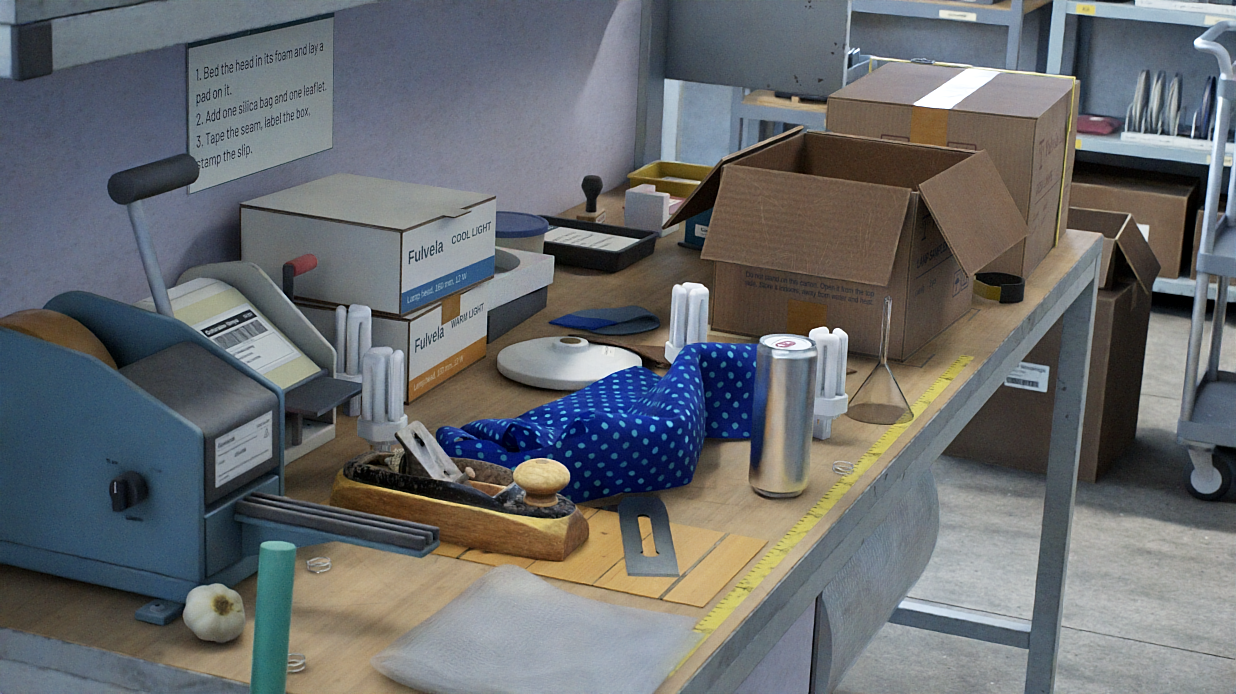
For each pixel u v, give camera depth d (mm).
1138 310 4688
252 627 1719
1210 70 6123
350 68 2540
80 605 1745
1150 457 4755
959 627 3415
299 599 1777
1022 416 4606
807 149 2785
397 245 2234
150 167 1842
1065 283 2968
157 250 2221
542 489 1878
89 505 1746
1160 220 5883
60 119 2038
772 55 3498
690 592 1824
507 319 2556
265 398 1784
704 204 2679
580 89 3188
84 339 1803
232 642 1690
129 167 2154
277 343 2118
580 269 2867
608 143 3320
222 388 1768
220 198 2318
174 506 1714
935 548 4171
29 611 1729
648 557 1889
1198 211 5855
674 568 1867
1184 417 4444
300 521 1732
